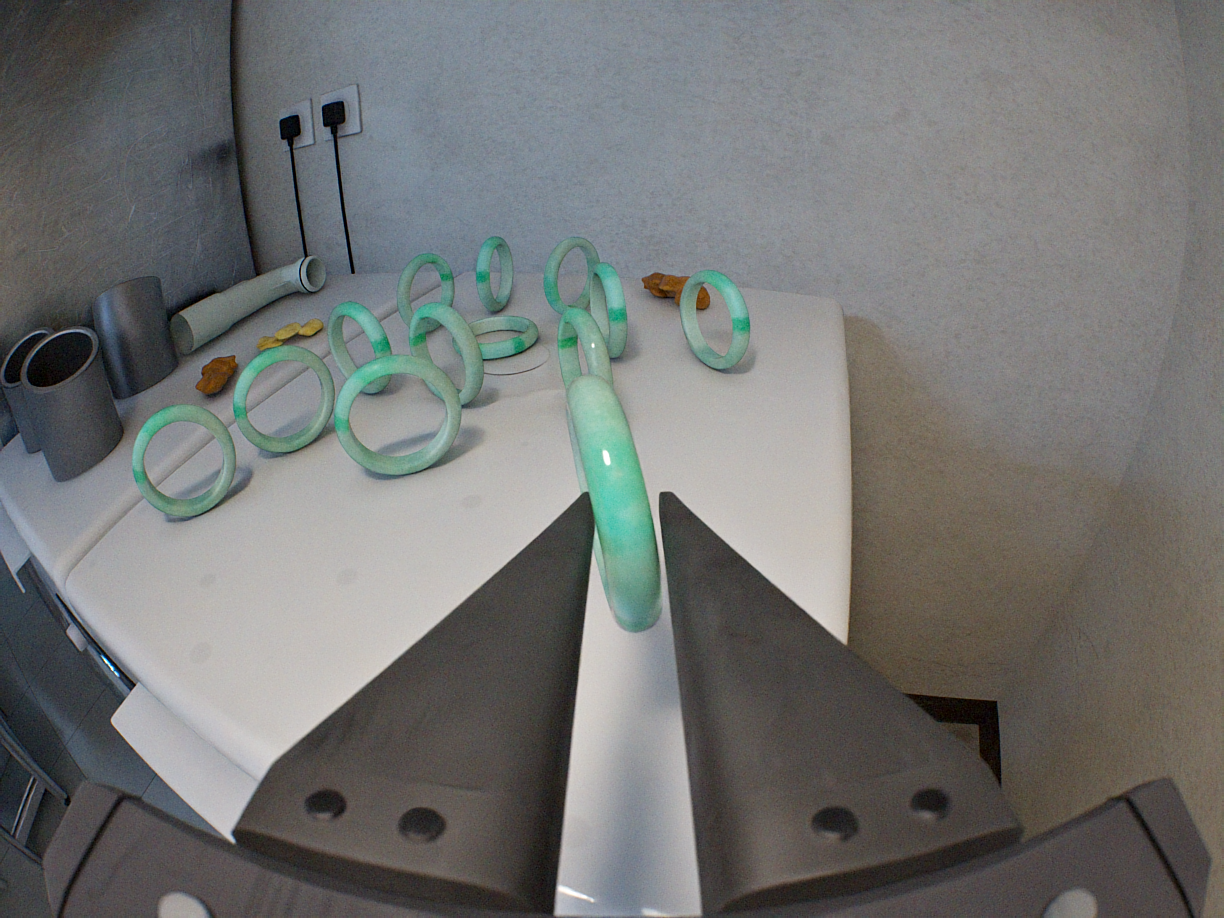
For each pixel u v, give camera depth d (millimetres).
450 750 58
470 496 312
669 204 700
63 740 829
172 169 641
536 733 64
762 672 74
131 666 205
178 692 192
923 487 796
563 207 743
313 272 687
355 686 207
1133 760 428
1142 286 517
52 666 1029
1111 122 425
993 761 885
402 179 783
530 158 716
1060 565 777
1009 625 873
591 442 134
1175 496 497
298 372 483
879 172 594
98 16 323
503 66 650
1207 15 174
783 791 52
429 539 283
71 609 262
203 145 685
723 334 488
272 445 338
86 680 1037
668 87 615
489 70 657
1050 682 767
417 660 76
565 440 356
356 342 512
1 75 195
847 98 558
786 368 431
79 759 806
